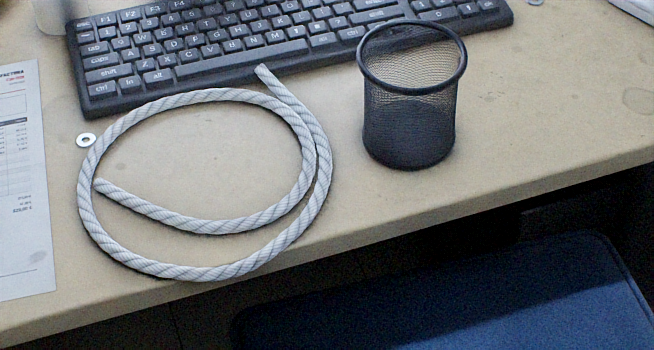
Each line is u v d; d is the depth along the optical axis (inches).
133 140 37.24
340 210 34.65
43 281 32.97
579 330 44.01
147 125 37.75
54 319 32.28
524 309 44.99
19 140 37.40
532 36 40.50
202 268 32.76
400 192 35.12
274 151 36.63
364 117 35.90
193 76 38.57
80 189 35.05
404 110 33.78
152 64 38.81
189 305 67.89
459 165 35.88
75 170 36.31
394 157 35.53
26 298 32.54
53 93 39.12
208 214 34.72
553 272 46.18
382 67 36.19
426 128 34.44
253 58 38.91
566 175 35.89
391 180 35.51
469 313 44.80
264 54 39.04
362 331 43.99
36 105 38.65
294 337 44.17
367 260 69.98
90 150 36.35
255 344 44.30
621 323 44.16
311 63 39.23
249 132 37.32
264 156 36.48
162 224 34.48
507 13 40.70
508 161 35.94
